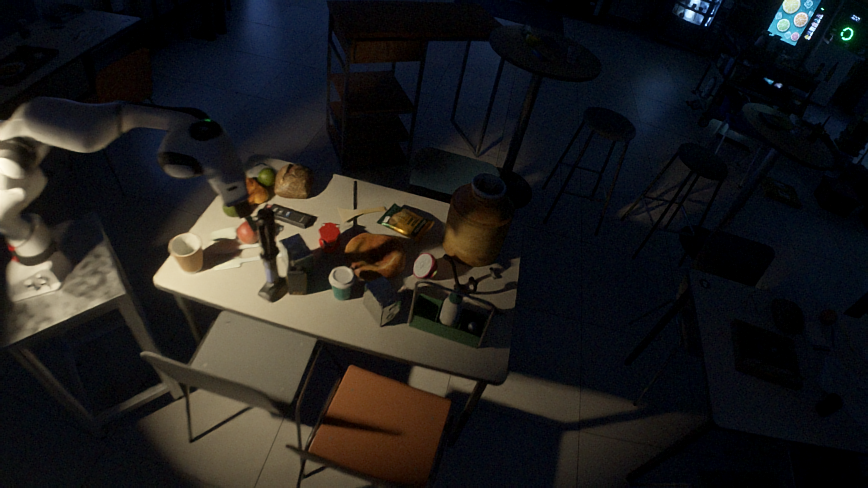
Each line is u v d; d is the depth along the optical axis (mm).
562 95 4515
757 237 3533
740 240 2088
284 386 1561
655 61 5886
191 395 1867
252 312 1411
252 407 1899
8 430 1532
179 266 1465
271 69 3849
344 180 1921
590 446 2074
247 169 1855
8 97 1885
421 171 2138
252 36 4232
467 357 1458
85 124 870
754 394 1547
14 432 1536
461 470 1897
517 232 1904
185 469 1651
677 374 2451
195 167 973
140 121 991
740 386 1562
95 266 1351
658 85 5292
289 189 1749
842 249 3718
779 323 1786
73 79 2902
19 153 836
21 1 2548
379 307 1412
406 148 3397
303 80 3806
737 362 1617
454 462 1917
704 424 1545
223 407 1867
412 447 1507
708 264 2184
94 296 1279
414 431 1546
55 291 1252
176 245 1421
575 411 2192
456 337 1469
